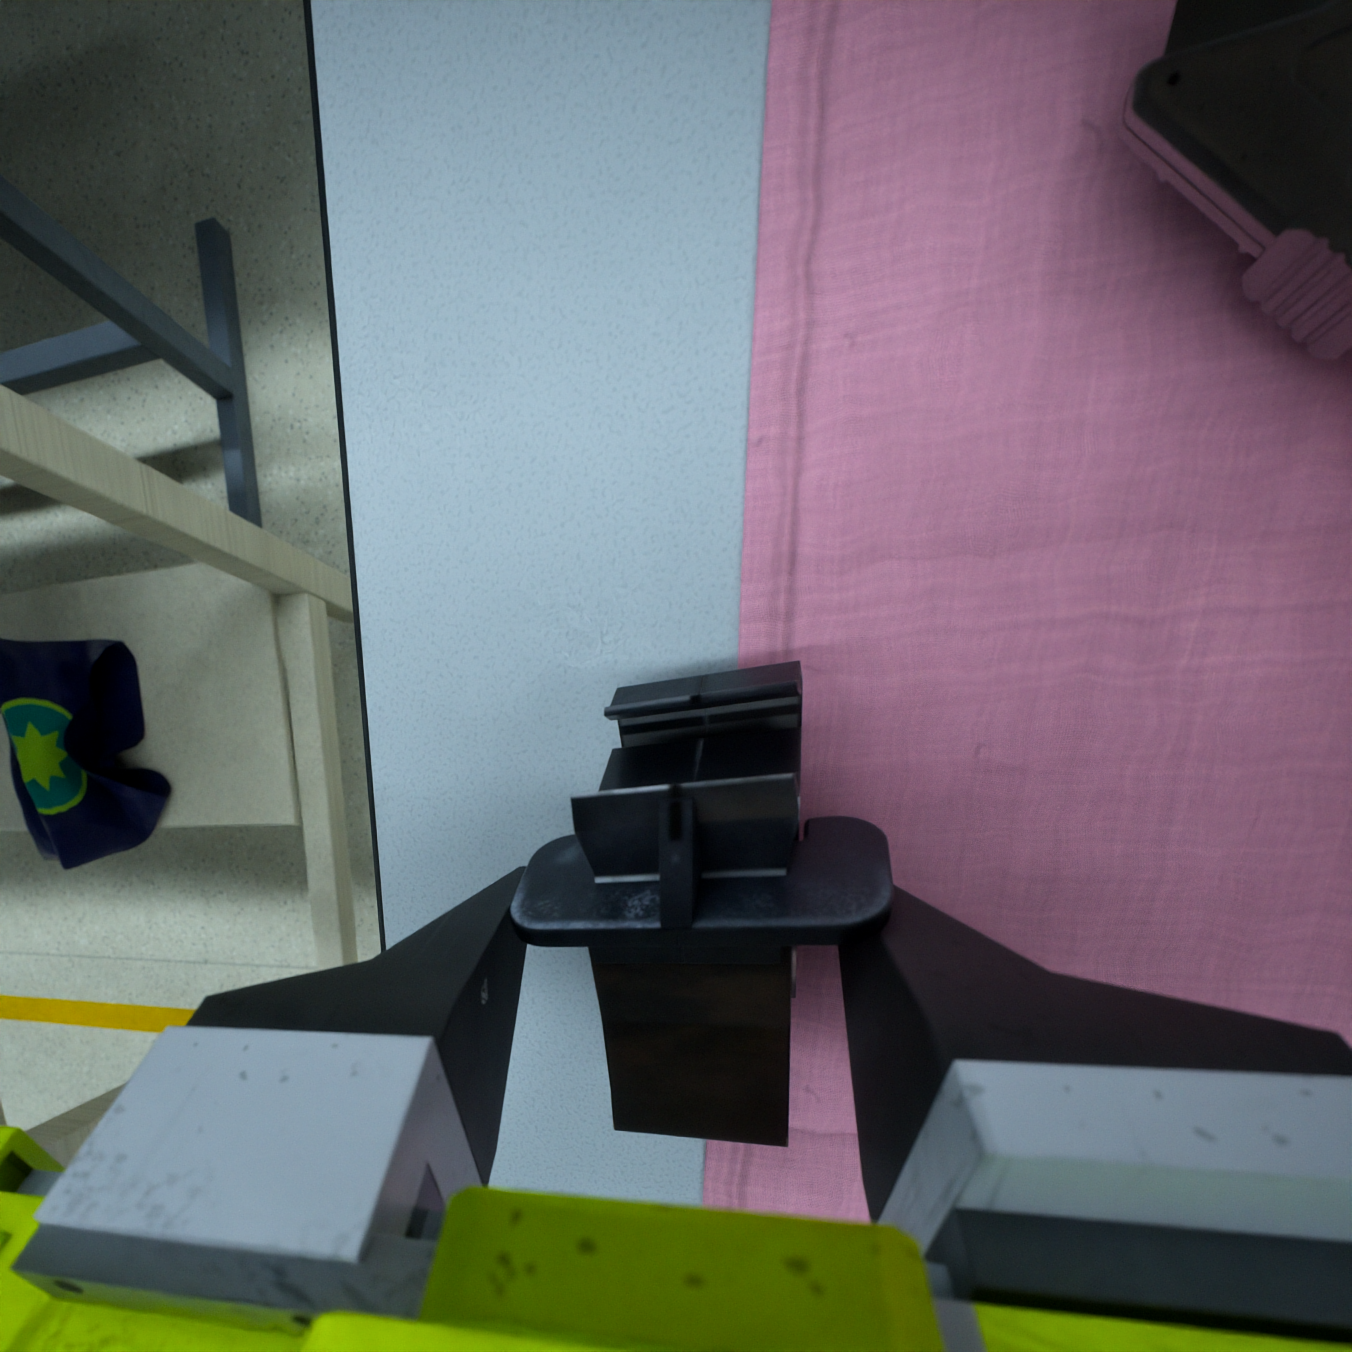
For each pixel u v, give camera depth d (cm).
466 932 11.0
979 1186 6.7
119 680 85.0
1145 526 11.1
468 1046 9.7
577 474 13.3
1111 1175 6.2
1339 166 8.6
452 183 12.7
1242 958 12.2
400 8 12.2
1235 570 10.9
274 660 78.5
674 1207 5.3
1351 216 8.7
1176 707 11.5
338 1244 6.6
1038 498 11.4
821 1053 14.8
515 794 15.3
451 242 12.9
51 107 87.8
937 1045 7.5
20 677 80.5
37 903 124.8
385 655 15.3
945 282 11.0
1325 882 11.6
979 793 12.7
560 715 14.6
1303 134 8.6
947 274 11.0
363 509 14.7
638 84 11.5
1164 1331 6.1
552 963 16.1
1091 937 12.8
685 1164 16.5
